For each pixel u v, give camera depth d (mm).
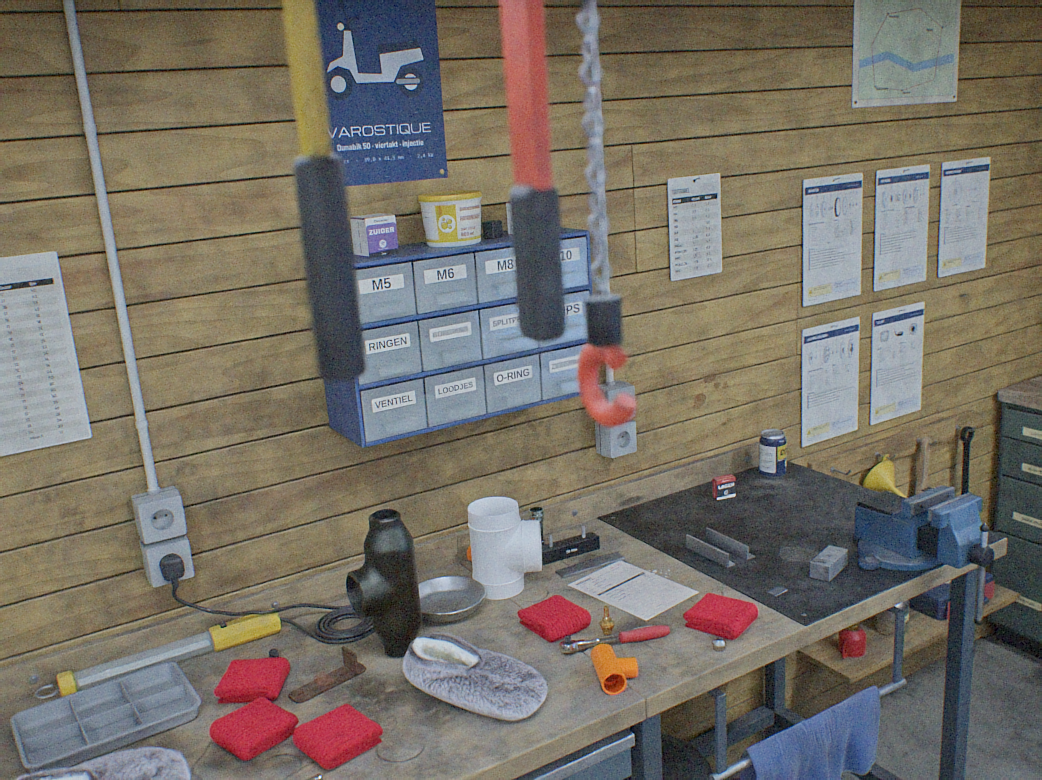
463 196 1793
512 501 1945
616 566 2017
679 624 1776
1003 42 2763
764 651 1688
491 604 1898
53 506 1667
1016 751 2702
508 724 1517
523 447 2151
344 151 1809
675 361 2331
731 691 2666
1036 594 3031
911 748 2749
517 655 1711
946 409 2926
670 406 2351
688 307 2319
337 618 1868
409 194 1895
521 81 557
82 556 1708
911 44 2539
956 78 2657
